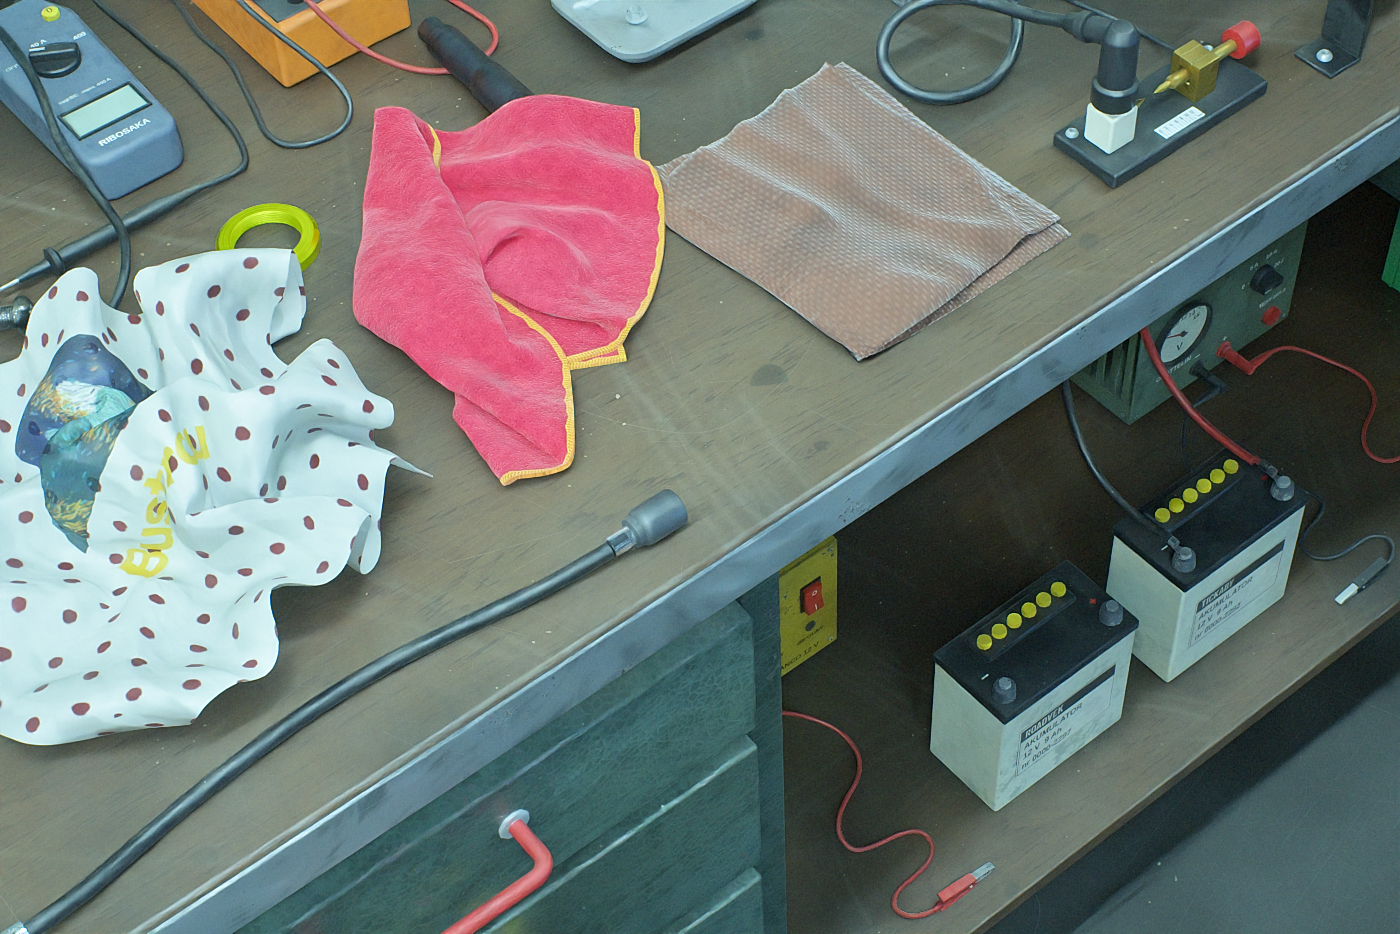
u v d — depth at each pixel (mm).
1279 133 1286
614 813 1207
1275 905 1942
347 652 1080
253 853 1012
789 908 1732
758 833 1330
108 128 1280
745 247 1234
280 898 1039
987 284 1217
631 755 1183
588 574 1104
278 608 1098
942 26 1358
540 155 1260
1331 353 2074
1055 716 1740
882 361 1186
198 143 1317
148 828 1012
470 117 1322
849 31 1359
